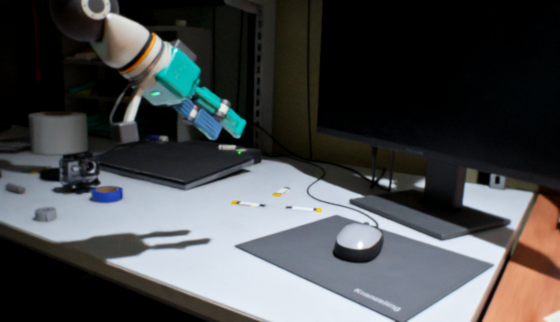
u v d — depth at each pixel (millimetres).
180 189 1037
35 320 1519
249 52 1468
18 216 829
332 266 661
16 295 1352
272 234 776
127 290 2035
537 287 666
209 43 1521
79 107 1794
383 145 947
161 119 1675
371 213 914
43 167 1177
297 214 893
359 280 621
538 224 938
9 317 1344
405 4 874
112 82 1788
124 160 1184
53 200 927
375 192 1066
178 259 675
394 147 922
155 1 1726
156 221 829
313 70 1481
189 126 1491
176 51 584
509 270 719
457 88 791
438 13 814
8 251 1572
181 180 1025
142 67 563
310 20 1464
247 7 1366
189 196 986
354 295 580
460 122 791
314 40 1466
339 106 1054
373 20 947
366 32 966
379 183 1148
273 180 1143
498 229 847
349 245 677
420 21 848
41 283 1461
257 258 688
